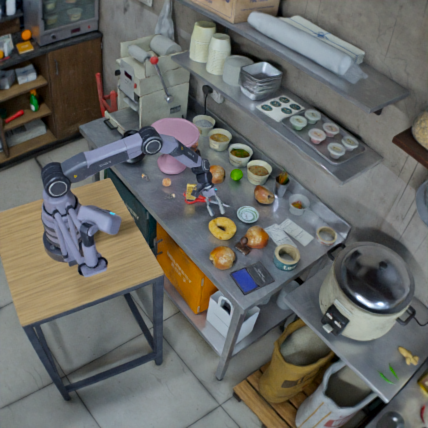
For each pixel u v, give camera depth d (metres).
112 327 2.415
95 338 2.352
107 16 2.834
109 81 3.221
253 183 2.079
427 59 1.236
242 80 1.698
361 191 1.730
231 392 2.220
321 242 1.859
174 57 1.924
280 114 1.670
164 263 2.277
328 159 1.482
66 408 2.032
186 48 2.274
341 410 1.582
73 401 2.068
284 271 1.747
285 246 1.774
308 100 1.759
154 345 2.130
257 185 1.980
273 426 2.011
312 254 1.822
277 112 1.678
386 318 1.375
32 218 1.769
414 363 1.445
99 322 2.426
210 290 2.099
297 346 1.920
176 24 2.250
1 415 1.914
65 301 1.519
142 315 2.495
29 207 1.809
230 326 1.835
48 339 2.300
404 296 1.401
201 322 2.173
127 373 2.231
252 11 1.551
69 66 2.994
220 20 1.571
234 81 1.819
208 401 2.171
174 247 2.074
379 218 1.706
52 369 1.752
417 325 1.587
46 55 2.819
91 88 3.262
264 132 2.068
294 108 1.714
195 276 1.994
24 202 2.993
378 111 1.467
